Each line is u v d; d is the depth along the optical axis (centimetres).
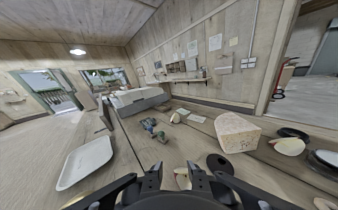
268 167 20.0
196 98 225.7
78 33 264.7
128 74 478.4
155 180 6.4
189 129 36.4
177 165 23.2
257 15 103.0
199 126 37.4
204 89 201.8
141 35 292.3
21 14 170.7
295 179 17.5
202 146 27.7
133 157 27.4
